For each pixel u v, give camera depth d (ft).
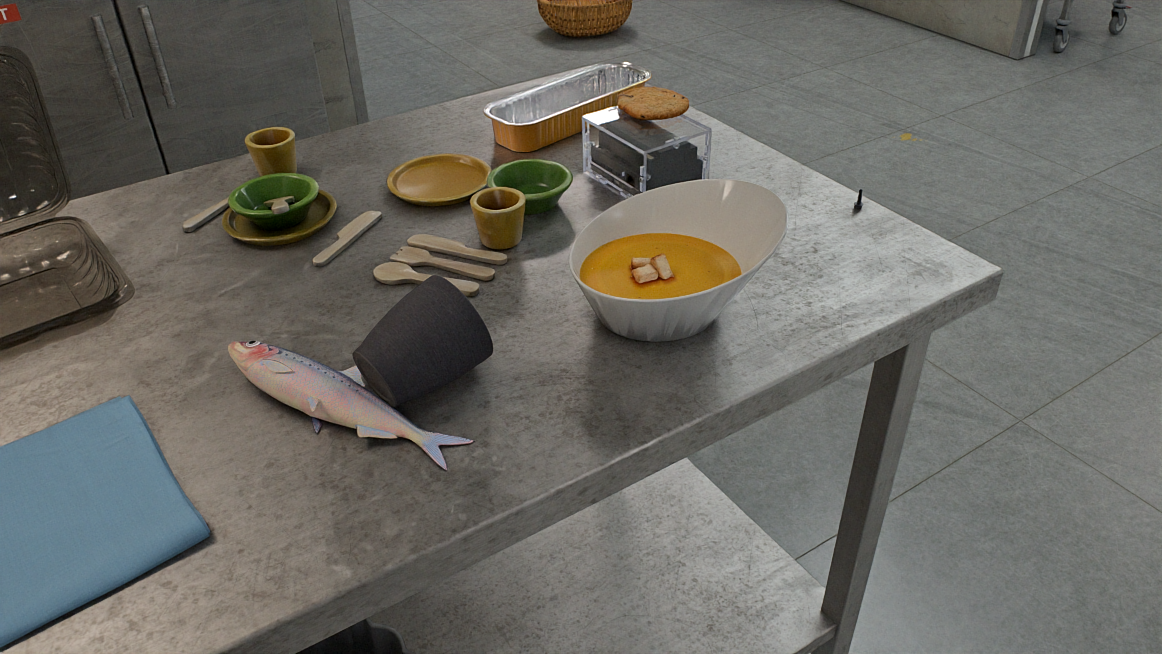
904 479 6.099
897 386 3.355
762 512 5.890
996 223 8.826
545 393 2.601
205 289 3.069
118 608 2.022
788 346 2.757
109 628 1.979
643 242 2.983
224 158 7.587
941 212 9.016
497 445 2.432
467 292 2.990
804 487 6.060
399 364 2.433
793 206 3.459
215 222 3.442
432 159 3.774
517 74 12.238
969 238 8.606
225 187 3.675
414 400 2.586
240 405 2.581
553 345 2.782
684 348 2.759
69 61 6.583
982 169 9.761
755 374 2.653
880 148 10.212
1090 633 5.096
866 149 10.197
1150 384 6.837
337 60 10.096
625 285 2.780
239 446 2.444
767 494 6.016
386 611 4.346
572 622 4.280
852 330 2.817
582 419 2.509
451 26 13.937
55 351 2.802
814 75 12.034
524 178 3.568
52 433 2.459
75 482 2.316
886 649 5.051
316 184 3.394
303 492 2.304
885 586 5.397
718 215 2.956
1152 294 7.804
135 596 2.048
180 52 6.983
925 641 5.086
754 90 11.642
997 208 9.066
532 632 4.239
